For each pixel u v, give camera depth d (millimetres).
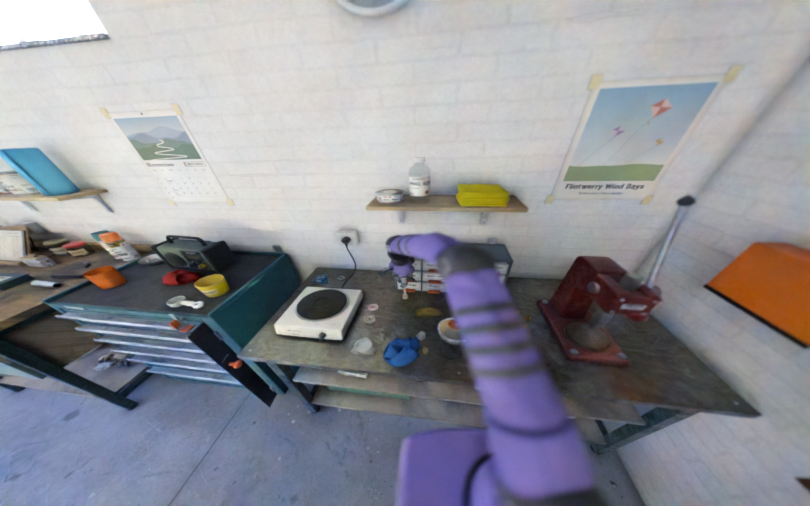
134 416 1240
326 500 934
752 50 558
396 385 944
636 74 611
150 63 744
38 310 937
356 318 901
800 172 555
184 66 737
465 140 765
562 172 786
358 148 827
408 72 672
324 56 674
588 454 1036
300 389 1047
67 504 948
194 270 1066
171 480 1004
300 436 1134
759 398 602
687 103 632
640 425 818
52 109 886
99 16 684
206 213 1116
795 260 511
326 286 1094
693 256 775
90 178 1074
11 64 802
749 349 626
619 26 562
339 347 783
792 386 549
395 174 870
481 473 345
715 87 605
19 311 904
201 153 918
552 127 710
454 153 795
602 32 572
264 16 636
